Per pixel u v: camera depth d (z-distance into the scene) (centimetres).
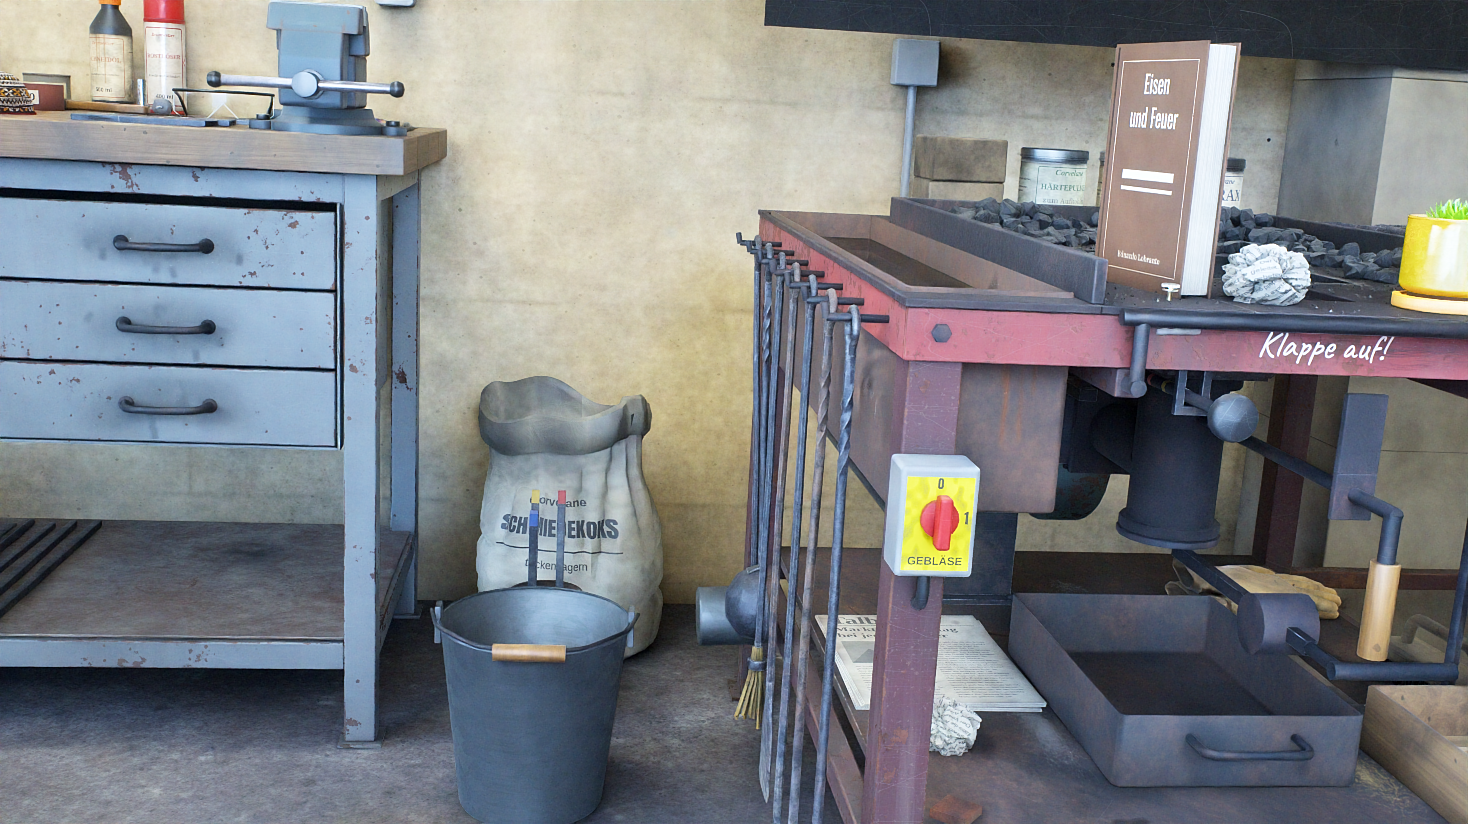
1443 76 240.7
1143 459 174.3
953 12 228.3
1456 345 132.6
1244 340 130.2
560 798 190.5
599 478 241.2
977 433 134.1
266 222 195.8
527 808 189.5
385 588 231.4
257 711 222.3
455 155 258.6
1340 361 131.6
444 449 269.5
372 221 197.1
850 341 132.2
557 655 180.5
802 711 154.2
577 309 266.8
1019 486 135.7
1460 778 151.7
